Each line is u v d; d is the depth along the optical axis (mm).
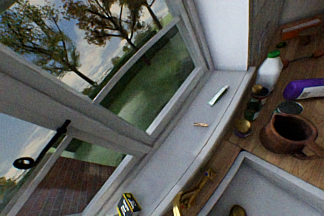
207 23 344
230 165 384
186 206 329
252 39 314
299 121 225
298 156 227
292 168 259
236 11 255
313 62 366
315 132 187
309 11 477
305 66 381
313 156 182
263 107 422
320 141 246
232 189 470
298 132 247
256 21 281
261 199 377
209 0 274
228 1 247
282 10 554
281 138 225
